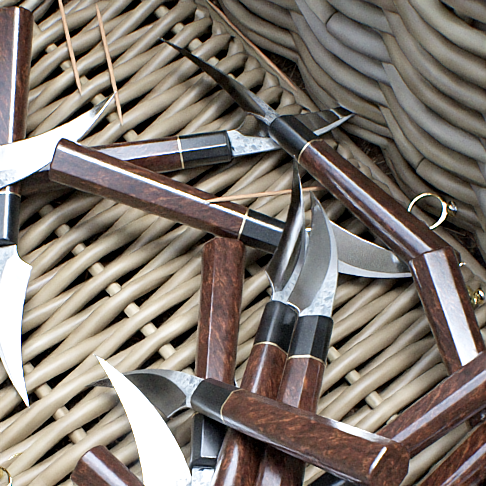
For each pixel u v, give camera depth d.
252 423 0.543
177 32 0.727
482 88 0.574
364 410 0.630
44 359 0.669
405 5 0.576
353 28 0.626
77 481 0.556
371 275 0.636
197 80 0.715
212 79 0.705
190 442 0.635
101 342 0.663
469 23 0.556
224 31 0.722
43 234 0.686
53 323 0.670
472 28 0.547
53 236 0.707
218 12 0.734
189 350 0.644
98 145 0.676
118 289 0.670
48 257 0.680
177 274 0.668
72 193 0.715
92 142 0.704
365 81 0.652
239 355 0.643
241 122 0.694
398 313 0.639
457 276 0.581
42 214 0.697
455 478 0.548
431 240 0.612
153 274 0.665
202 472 0.577
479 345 0.573
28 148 0.653
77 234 0.680
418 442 0.540
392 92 0.640
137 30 0.733
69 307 0.668
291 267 0.620
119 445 0.644
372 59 0.637
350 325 0.636
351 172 0.638
